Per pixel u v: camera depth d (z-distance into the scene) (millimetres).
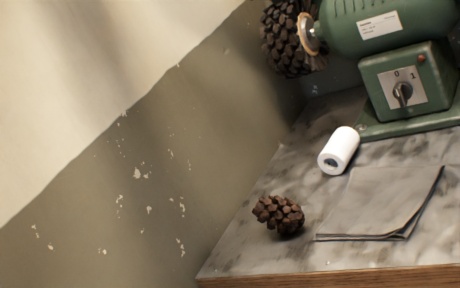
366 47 950
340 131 983
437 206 781
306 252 820
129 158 839
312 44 1028
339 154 940
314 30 1016
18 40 723
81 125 780
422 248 725
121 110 843
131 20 892
